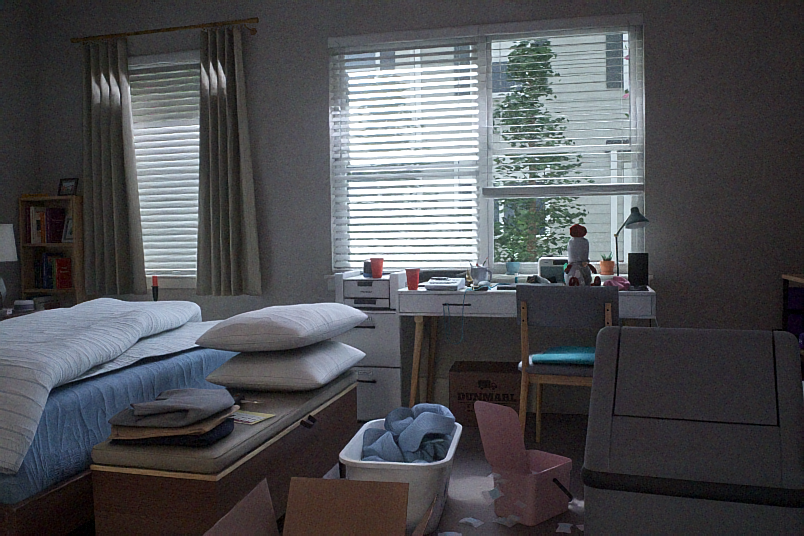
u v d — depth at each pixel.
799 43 3.667
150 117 4.645
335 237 4.363
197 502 1.904
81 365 2.102
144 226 4.695
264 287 4.489
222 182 4.336
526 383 3.115
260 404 2.456
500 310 3.527
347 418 2.958
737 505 1.123
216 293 4.392
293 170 4.398
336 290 3.929
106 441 2.022
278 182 4.426
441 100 4.151
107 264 4.561
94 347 2.226
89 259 4.625
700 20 3.781
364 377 3.878
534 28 3.984
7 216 4.569
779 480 1.098
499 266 4.209
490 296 3.536
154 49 4.587
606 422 1.235
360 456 2.695
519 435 2.436
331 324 2.710
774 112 3.718
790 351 1.213
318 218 4.375
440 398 4.238
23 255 4.658
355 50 4.370
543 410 4.094
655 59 3.850
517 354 4.126
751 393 1.188
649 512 1.175
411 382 3.718
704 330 1.291
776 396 1.192
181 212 4.620
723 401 1.194
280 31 4.368
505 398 3.781
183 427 1.962
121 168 4.577
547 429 3.747
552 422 3.883
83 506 2.084
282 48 4.371
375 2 4.212
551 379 3.088
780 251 3.750
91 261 4.635
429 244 4.217
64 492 2.006
